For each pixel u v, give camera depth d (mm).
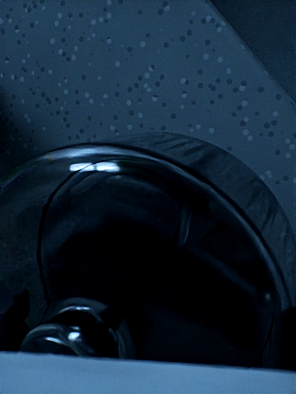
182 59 140
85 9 147
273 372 55
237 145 139
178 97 142
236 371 55
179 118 144
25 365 53
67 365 54
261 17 977
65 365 54
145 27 142
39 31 154
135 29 143
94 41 148
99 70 149
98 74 150
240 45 134
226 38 134
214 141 141
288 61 976
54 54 154
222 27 135
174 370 54
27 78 159
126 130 150
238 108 137
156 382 50
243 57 134
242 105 136
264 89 133
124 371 53
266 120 135
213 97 139
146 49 143
